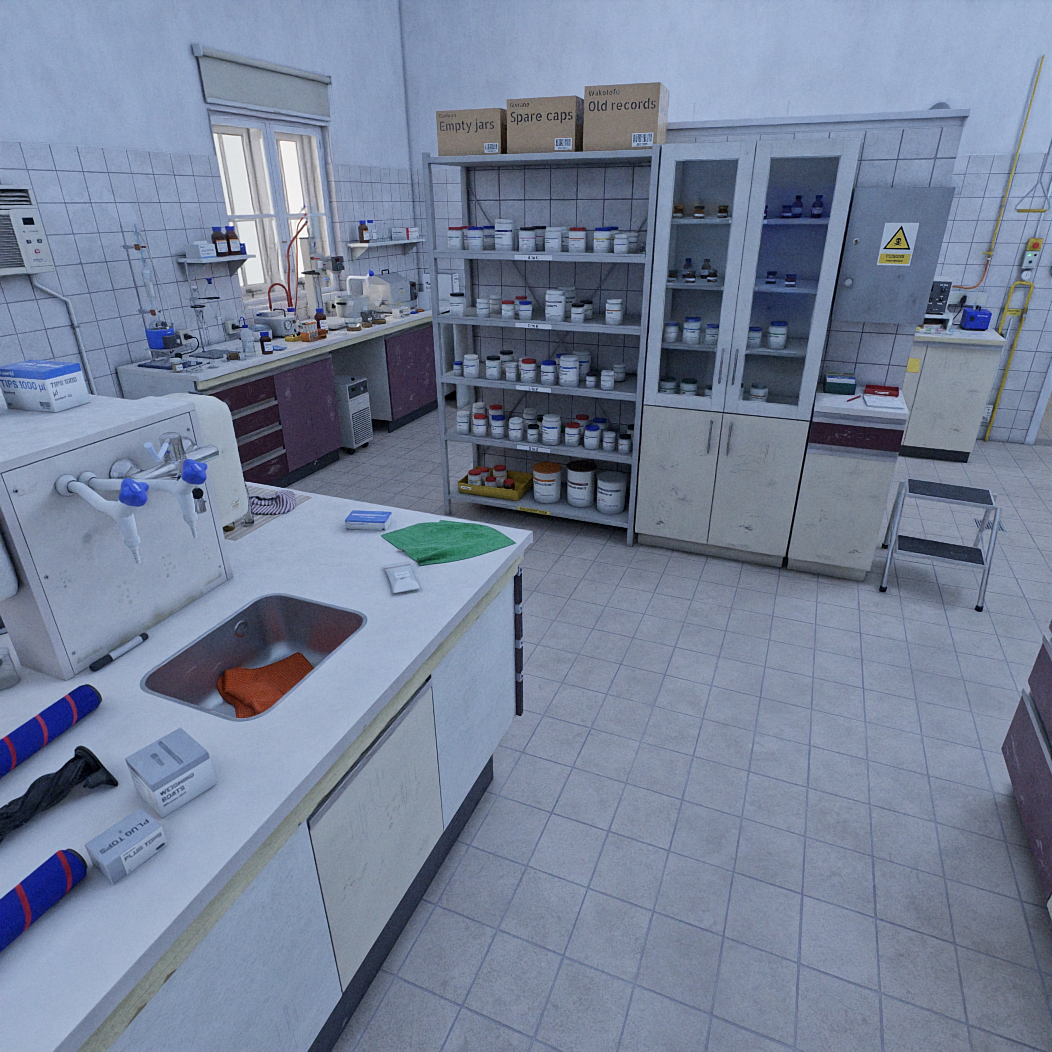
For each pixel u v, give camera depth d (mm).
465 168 3732
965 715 2559
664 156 2975
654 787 2254
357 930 1456
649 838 2074
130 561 1443
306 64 4979
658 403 3431
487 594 1796
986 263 5016
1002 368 5241
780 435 3266
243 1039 1147
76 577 1337
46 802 1047
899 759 2360
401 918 1794
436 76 5967
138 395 3988
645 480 3627
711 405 3333
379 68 5742
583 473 3885
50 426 1360
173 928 900
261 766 1144
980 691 2683
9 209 3228
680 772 2312
